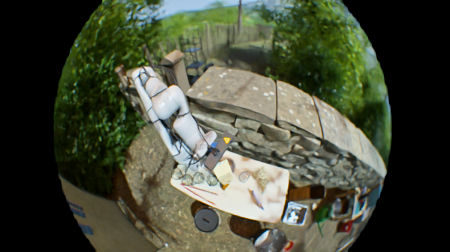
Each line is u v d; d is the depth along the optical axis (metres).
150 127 1.623
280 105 0.551
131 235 0.442
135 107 1.177
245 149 0.927
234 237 0.811
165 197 1.053
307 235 0.628
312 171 0.753
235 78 0.699
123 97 1.047
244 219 0.930
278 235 0.609
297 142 0.583
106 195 0.838
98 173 0.685
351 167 0.430
